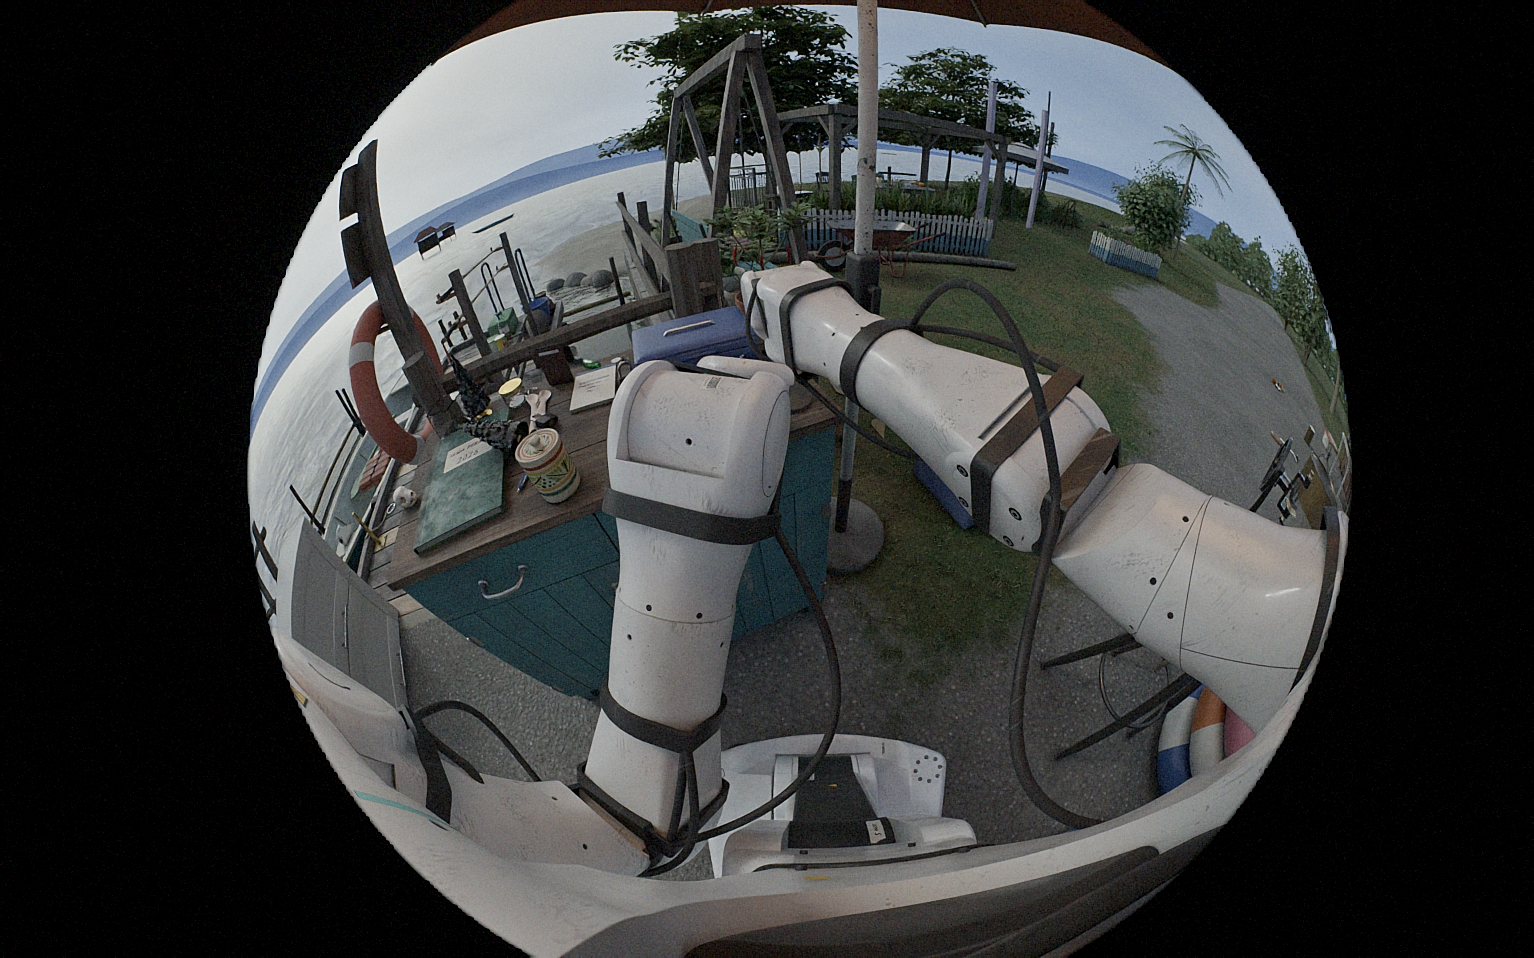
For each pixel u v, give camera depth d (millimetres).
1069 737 929
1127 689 993
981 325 2899
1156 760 758
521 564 574
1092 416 197
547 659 795
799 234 1945
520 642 707
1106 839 53
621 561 221
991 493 217
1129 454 1842
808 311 353
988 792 858
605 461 615
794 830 302
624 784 194
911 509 1636
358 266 500
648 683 201
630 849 154
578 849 122
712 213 1681
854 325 323
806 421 669
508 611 629
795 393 698
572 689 951
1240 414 2226
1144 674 1013
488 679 1080
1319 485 1078
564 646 791
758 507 223
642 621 204
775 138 1506
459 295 1261
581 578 669
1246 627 81
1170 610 124
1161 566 133
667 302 1006
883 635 1263
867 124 547
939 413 244
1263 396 2588
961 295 3363
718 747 243
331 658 538
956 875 74
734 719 1076
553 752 938
